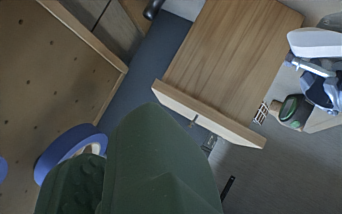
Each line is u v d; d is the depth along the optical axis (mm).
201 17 305
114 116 481
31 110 321
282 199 1117
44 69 309
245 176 1164
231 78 297
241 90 295
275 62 296
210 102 295
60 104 367
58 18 289
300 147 1141
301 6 288
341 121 547
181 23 489
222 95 295
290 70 460
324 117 585
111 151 51
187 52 302
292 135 1157
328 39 187
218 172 1189
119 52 485
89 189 60
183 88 298
